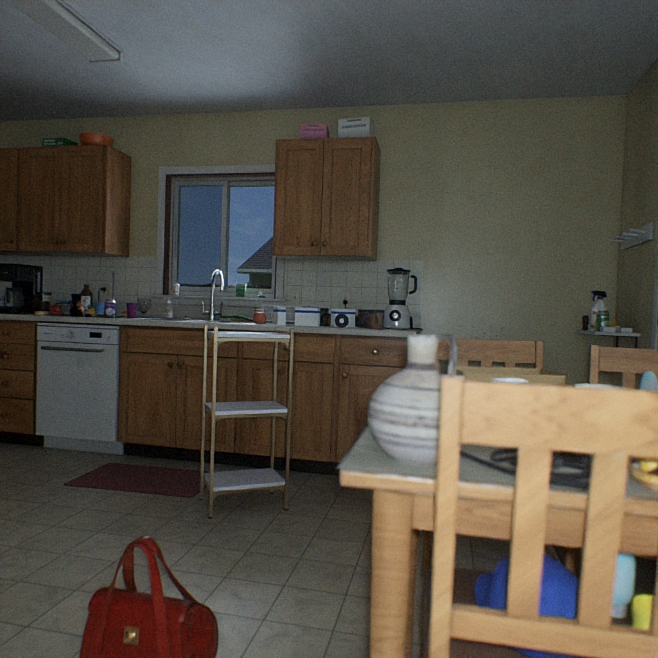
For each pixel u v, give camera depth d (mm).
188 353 3450
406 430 856
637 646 710
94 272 4254
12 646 1583
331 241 3532
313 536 2439
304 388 3306
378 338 3217
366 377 3226
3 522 2470
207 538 2377
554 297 3563
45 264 4343
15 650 1565
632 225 3232
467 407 703
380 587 914
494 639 747
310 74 3313
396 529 904
